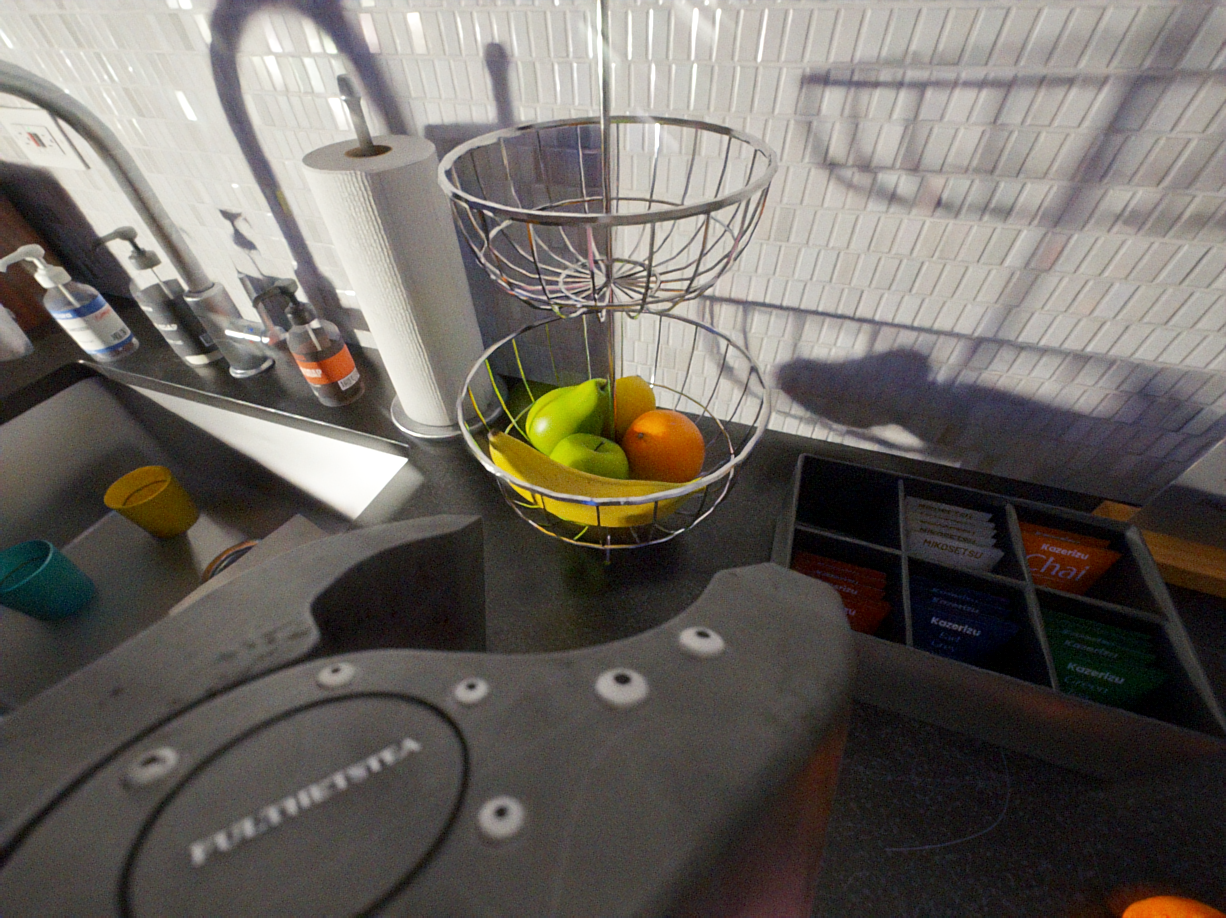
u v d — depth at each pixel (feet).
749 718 0.177
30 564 2.320
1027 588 1.151
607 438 1.590
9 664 2.181
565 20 1.293
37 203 2.600
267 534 2.632
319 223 2.044
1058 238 1.256
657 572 1.541
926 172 1.255
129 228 2.032
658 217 0.736
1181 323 1.290
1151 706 1.078
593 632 1.412
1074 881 1.014
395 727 0.167
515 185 1.646
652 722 0.173
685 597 1.479
